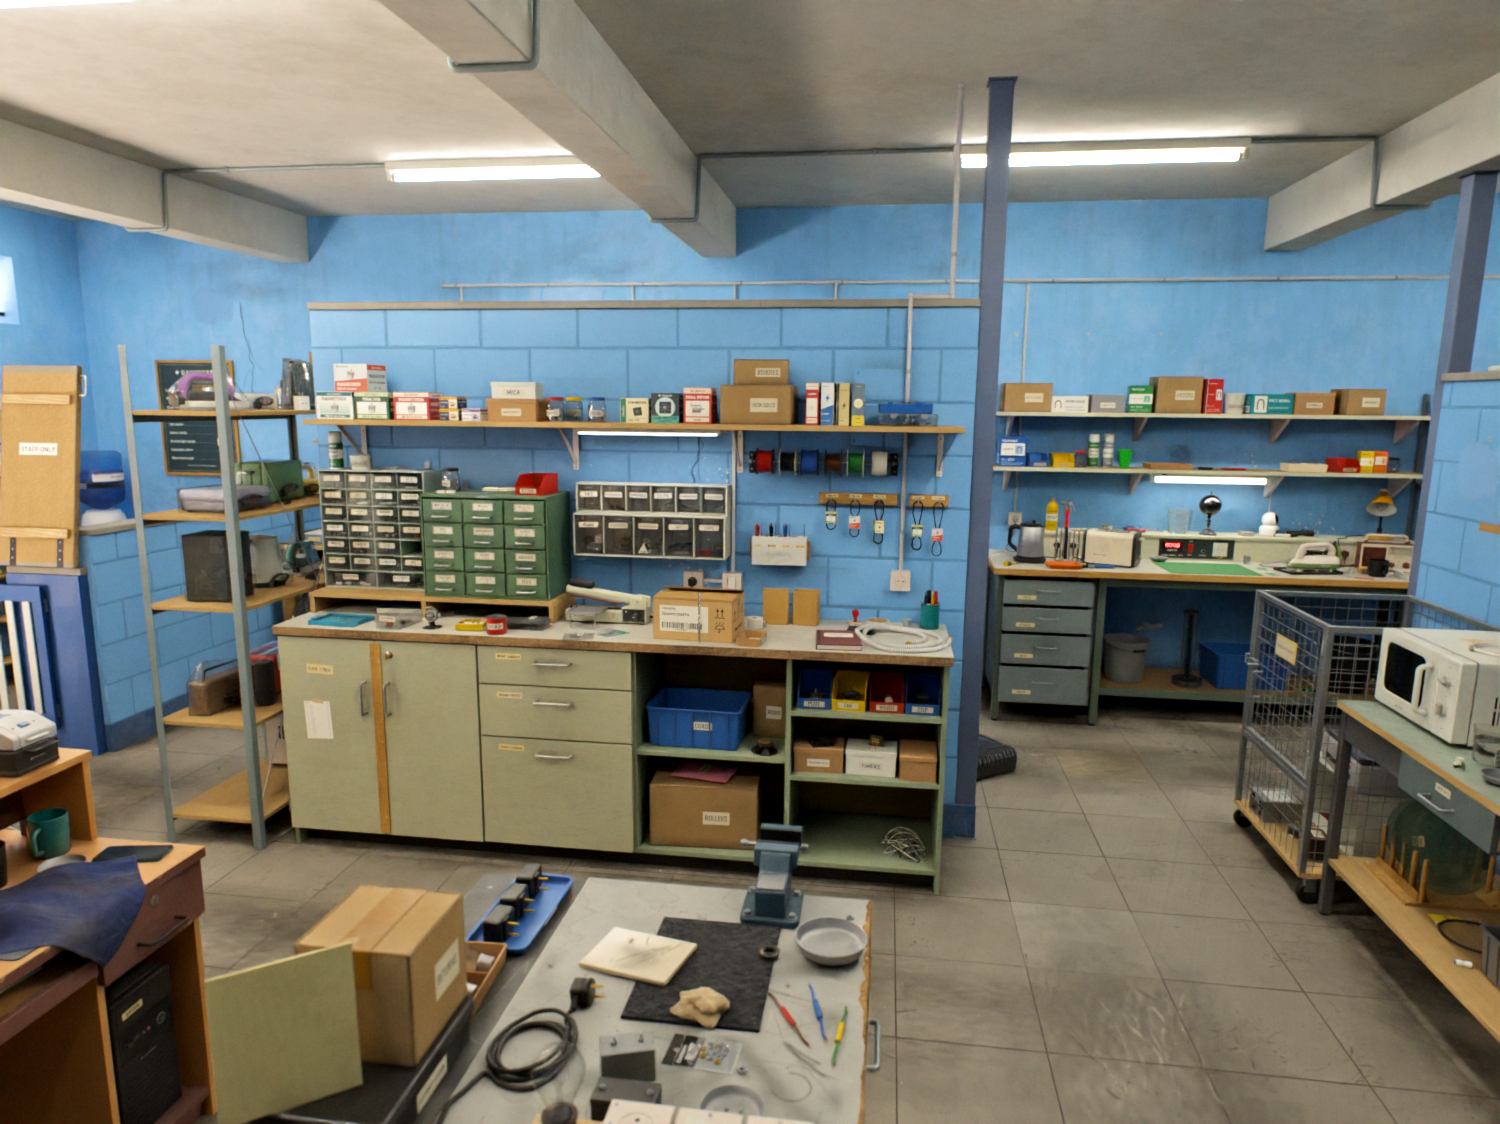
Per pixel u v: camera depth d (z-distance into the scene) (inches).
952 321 138.23
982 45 120.37
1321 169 180.81
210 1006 41.24
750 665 150.72
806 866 138.28
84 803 87.38
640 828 140.74
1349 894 135.17
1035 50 121.90
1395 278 204.35
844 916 64.01
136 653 189.48
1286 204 196.41
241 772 163.06
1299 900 133.36
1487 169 135.58
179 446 253.08
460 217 232.27
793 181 195.32
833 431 133.69
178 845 87.30
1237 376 213.05
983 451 141.06
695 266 226.14
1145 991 112.32
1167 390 207.60
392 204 222.23
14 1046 79.41
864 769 134.38
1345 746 125.17
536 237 230.42
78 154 171.04
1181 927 126.19
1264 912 130.13
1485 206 137.23
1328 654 126.32
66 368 174.92
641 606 142.78
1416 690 112.08
